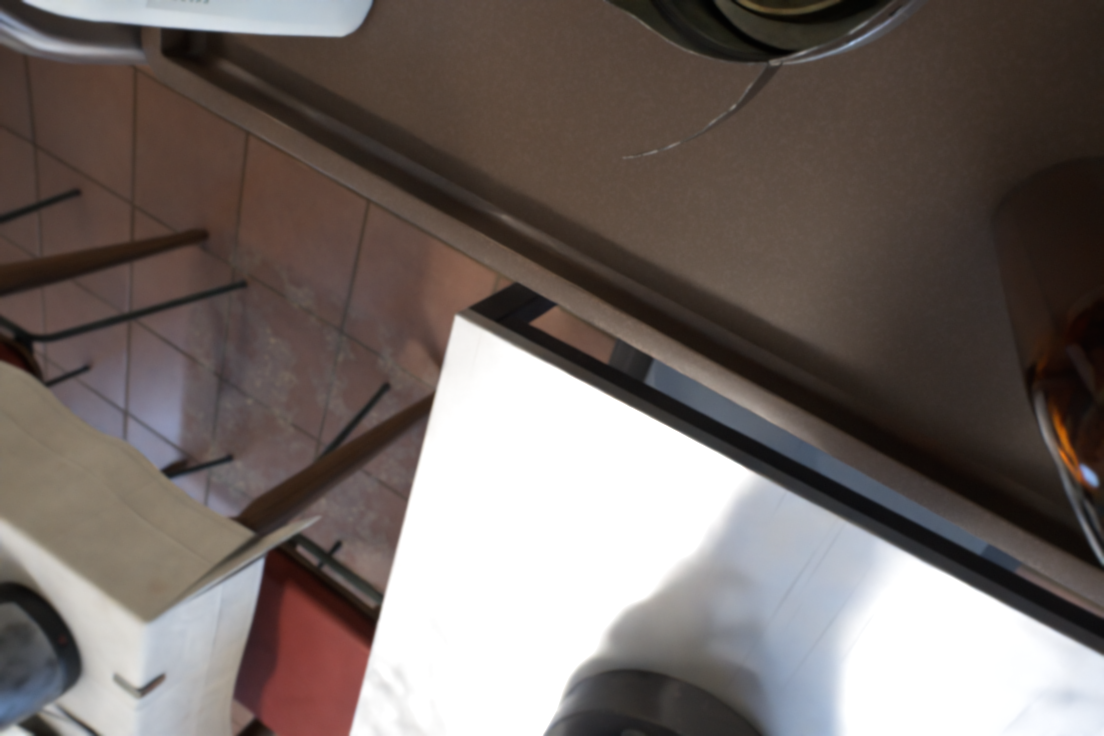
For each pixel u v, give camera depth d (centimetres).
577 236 33.6
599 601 57.5
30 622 86.0
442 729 72.1
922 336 28.8
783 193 29.1
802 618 50.1
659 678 56.8
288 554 122.8
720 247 30.9
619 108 30.7
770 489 47.7
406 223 139.6
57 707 97.3
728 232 30.6
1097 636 43.7
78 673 90.0
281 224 153.1
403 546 65.2
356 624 116.9
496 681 66.1
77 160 173.1
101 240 179.8
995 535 28.2
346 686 120.5
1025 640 44.1
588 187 32.5
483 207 35.1
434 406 57.8
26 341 138.2
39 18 34.1
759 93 28.2
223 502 197.2
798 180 28.7
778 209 29.4
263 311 164.6
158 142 159.9
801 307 30.4
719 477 49.0
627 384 52.5
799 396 30.5
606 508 54.0
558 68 31.2
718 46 22.3
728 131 29.2
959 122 25.9
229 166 153.6
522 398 53.7
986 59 25.0
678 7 23.8
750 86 18.0
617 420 50.9
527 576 59.9
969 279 27.4
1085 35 23.8
